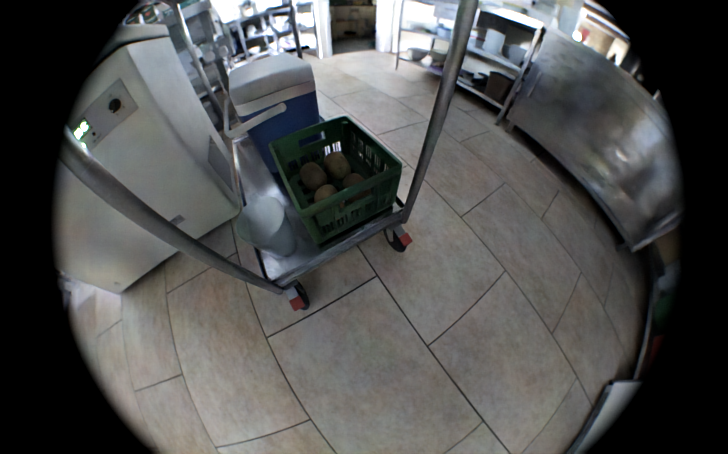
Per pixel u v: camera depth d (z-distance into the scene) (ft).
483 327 1.832
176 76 1.236
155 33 0.660
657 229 1.180
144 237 1.480
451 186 2.920
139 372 1.077
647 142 1.031
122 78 0.463
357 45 9.349
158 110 0.896
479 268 2.217
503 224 2.572
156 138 1.015
